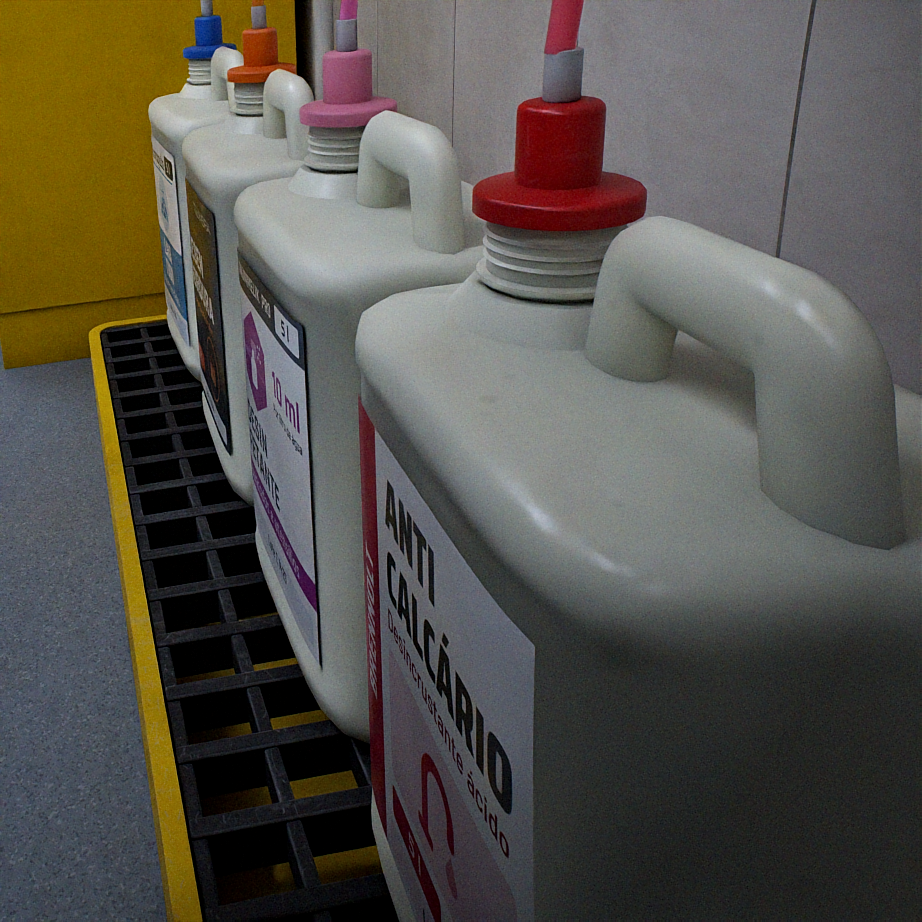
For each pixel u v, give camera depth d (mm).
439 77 812
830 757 200
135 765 615
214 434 721
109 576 800
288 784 454
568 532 210
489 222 312
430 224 394
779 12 442
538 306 297
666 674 196
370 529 345
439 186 389
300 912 396
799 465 203
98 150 1160
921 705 197
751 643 191
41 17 1104
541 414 255
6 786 609
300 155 586
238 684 514
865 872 208
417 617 298
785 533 202
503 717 240
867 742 199
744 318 213
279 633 557
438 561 271
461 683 265
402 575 309
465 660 260
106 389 871
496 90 714
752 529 203
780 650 192
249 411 556
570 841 226
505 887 256
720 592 192
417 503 284
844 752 200
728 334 219
